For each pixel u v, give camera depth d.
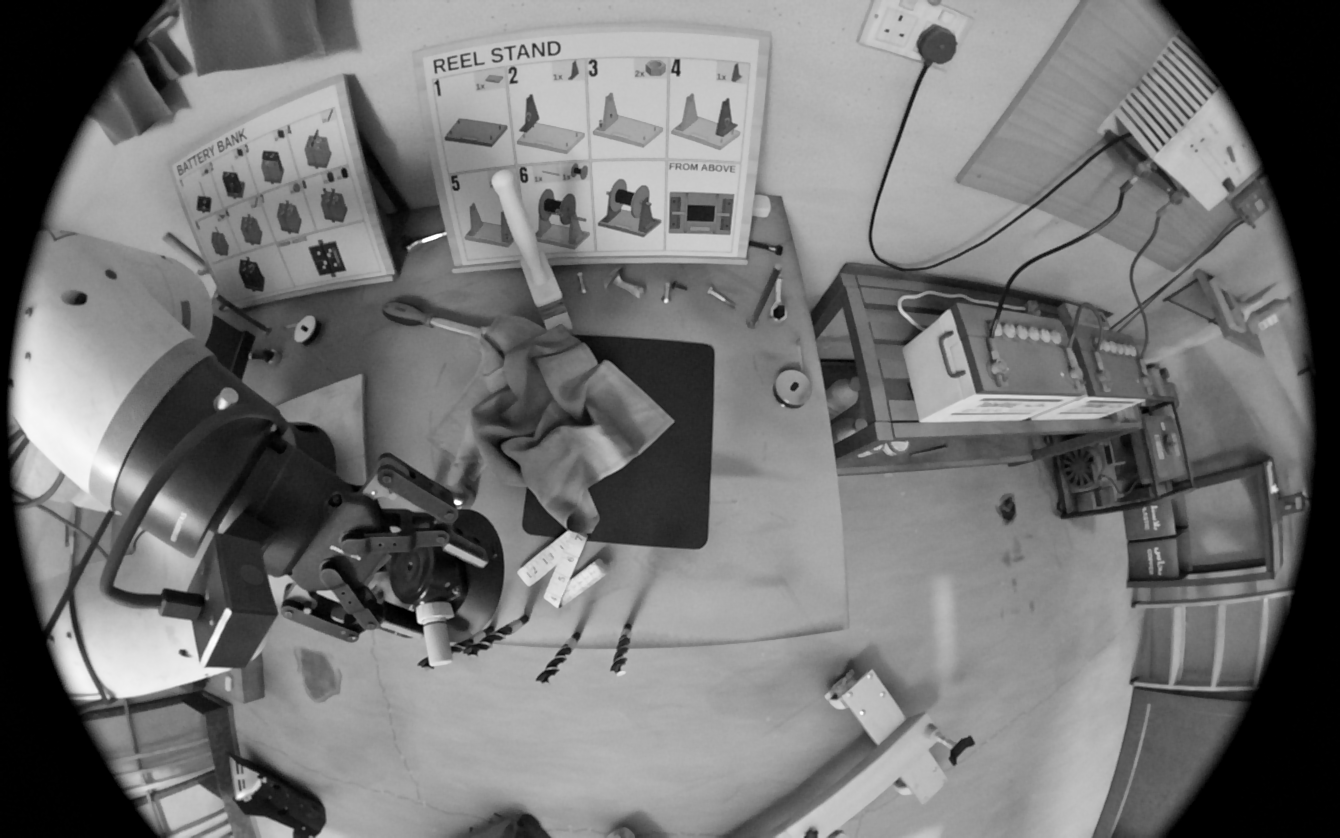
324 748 0.914
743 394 0.500
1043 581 1.196
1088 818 0.782
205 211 0.379
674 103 0.401
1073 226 0.574
